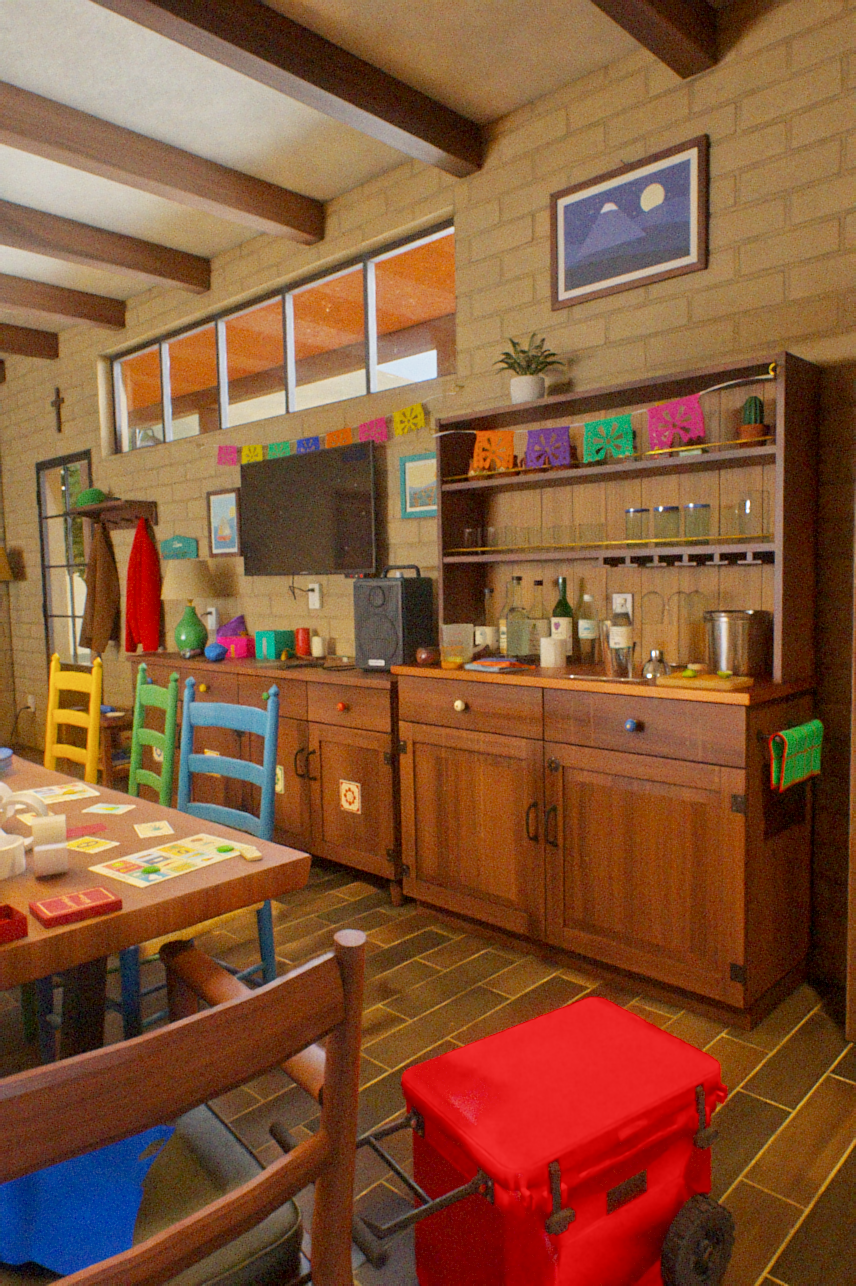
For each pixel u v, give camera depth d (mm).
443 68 2848
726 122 2585
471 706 2813
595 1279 1347
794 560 2364
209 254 4422
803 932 2525
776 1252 1556
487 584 3330
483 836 2819
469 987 2584
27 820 1716
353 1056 945
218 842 1541
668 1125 1431
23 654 6537
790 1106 1978
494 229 3207
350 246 3749
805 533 2414
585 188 2909
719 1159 1805
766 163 2517
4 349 5530
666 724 2333
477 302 3286
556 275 3013
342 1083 946
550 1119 1353
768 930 2334
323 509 3875
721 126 2596
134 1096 748
